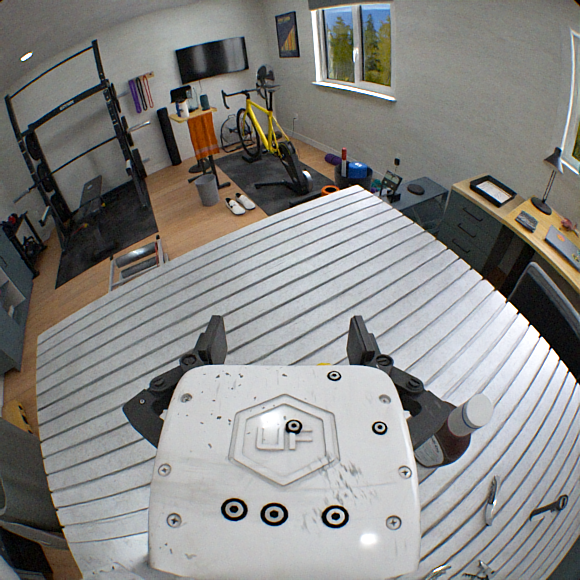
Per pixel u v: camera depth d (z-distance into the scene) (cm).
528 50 60.8
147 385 54.7
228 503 6.6
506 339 53.0
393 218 85.1
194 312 67.3
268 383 11.3
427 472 39.4
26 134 161.5
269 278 72.1
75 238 261.3
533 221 95.3
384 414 9.8
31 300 203.0
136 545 29.8
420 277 68.1
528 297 65.9
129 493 39.2
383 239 78.5
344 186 202.8
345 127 268.1
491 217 123.6
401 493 6.8
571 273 76.8
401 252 74.5
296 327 61.9
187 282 73.8
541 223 99.8
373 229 83.3
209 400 10.5
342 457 8.1
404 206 172.3
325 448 8.6
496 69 94.1
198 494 6.8
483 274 157.4
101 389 53.9
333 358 56.3
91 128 250.4
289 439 9.0
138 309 69.1
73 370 57.3
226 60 275.8
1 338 129.8
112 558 26.1
